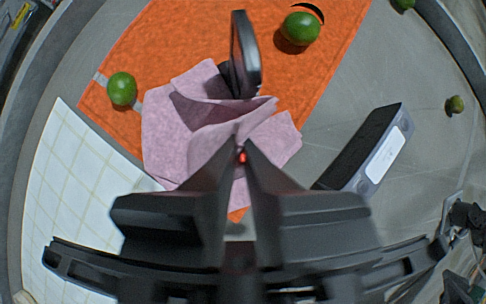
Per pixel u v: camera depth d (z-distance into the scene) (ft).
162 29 0.891
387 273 0.182
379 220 0.983
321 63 0.937
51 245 0.178
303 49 0.932
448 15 0.782
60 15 0.645
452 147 1.024
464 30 3.692
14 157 0.798
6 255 0.801
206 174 0.274
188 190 0.241
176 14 0.894
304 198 0.171
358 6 0.949
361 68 0.966
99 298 0.888
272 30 0.922
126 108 0.887
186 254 0.181
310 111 0.936
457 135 1.028
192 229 0.170
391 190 0.985
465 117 1.038
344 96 0.961
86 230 0.886
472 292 1.096
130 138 0.889
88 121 0.888
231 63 0.652
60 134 0.871
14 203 0.840
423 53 1.000
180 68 0.900
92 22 0.875
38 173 0.859
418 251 0.185
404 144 0.719
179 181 0.808
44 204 0.863
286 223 0.167
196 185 0.251
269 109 0.349
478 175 1.065
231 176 0.355
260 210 0.267
